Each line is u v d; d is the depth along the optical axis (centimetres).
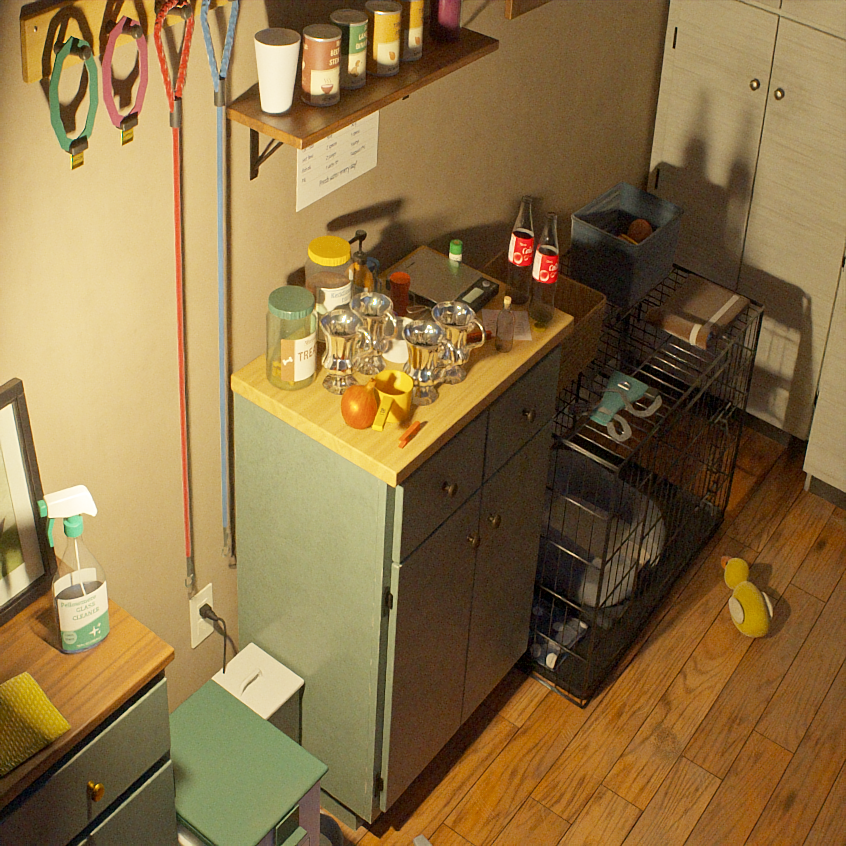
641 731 331.1
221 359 255.1
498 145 335.5
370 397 252.1
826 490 410.6
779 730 334.1
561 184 373.8
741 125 393.1
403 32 263.0
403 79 258.1
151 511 260.5
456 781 314.4
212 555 283.3
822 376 389.6
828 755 328.1
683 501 403.6
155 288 241.2
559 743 326.2
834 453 393.6
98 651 218.8
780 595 375.3
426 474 257.9
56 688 211.4
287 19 249.1
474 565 291.9
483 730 327.8
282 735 262.9
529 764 320.3
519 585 317.3
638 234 370.9
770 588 377.4
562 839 303.0
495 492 288.4
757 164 394.5
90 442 238.6
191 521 273.1
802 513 406.0
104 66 205.0
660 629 360.9
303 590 276.9
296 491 267.0
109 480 246.5
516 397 282.6
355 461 251.6
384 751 283.6
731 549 389.9
